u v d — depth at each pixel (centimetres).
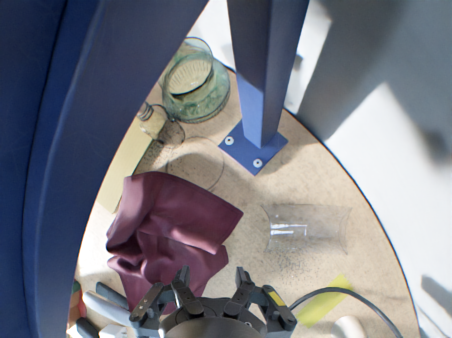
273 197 19.6
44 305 8.1
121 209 23.5
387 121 5.2
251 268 26.5
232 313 12.1
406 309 20.6
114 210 25.2
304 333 30.2
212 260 25.8
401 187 8.9
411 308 20.1
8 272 5.4
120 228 23.5
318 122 10.6
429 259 11.1
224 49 7.4
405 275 18.1
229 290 29.8
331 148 13.0
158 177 20.8
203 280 27.8
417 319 20.8
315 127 11.7
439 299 12.5
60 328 11.7
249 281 16.4
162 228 24.4
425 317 17.7
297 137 13.7
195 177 20.4
